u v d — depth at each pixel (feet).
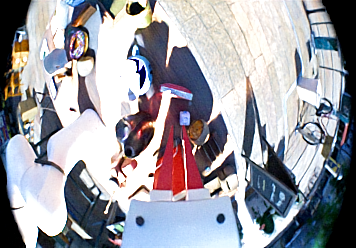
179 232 0.167
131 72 0.867
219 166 1.517
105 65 1.011
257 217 4.172
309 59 2.721
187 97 0.942
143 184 1.558
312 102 2.556
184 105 1.225
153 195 0.283
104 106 1.171
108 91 1.121
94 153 1.100
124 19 0.874
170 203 0.215
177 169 0.971
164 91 0.918
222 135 1.362
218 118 1.288
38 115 1.834
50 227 0.196
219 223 0.171
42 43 0.604
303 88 2.912
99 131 1.181
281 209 2.311
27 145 0.240
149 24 0.927
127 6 0.666
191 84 1.157
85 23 0.786
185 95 0.936
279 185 2.327
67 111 1.131
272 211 4.009
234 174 1.308
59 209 0.331
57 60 0.736
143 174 1.495
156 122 1.269
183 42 1.013
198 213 0.194
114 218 5.798
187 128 1.309
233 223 0.165
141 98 1.177
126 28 0.915
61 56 0.793
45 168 0.352
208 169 1.492
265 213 4.107
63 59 0.831
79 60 0.778
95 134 1.089
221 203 0.204
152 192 0.290
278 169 2.939
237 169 1.571
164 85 1.022
